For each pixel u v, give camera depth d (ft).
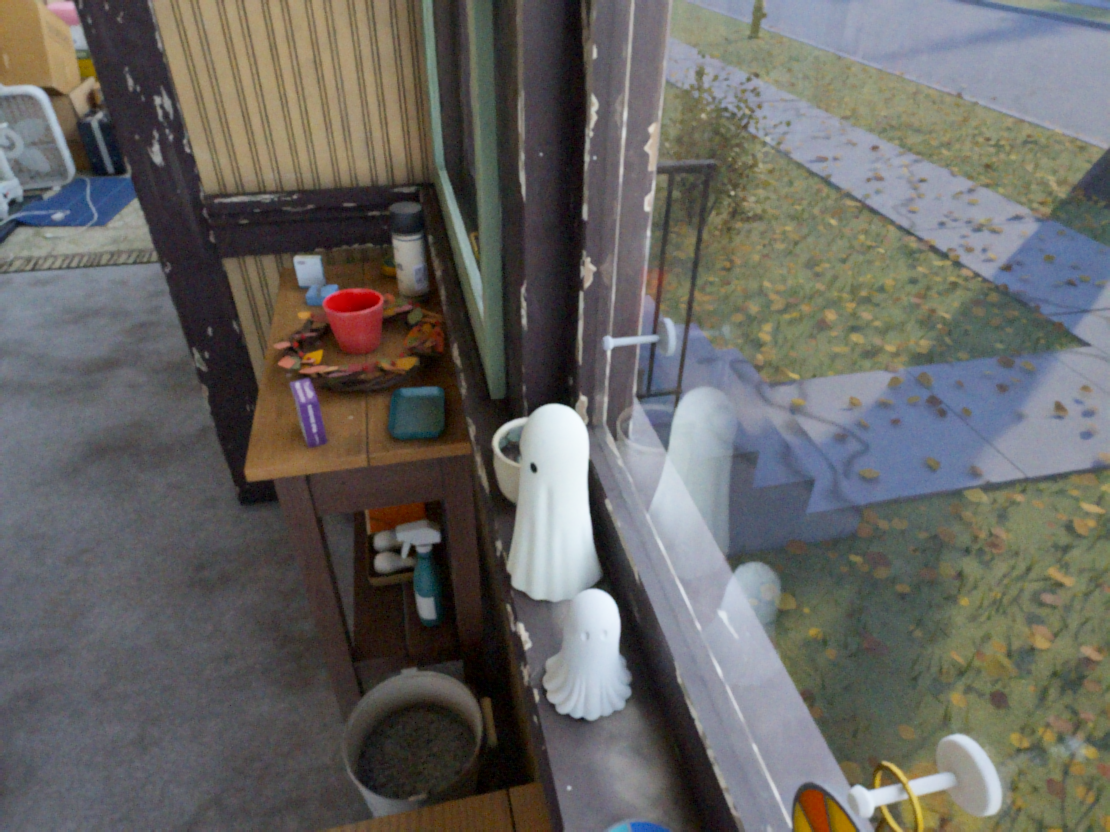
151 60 4.746
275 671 5.534
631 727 1.997
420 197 5.429
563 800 1.833
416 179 5.586
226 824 4.629
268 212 5.396
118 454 7.572
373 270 5.546
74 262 11.268
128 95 4.829
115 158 14.373
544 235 2.420
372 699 4.531
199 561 6.410
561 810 1.813
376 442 3.836
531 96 2.153
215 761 4.958
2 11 13.153
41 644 5.680
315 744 5.073
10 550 6.462
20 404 8.246
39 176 14.445
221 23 4.723
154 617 5.913
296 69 4.970
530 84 2.133
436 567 4.980
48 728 5.122
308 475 3.881
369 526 5.856
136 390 8.525
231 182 5.292
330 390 4.218
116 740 5.063
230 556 6.465
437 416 4.030
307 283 5.246
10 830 4.570
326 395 4.176
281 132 5.175
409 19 4.960
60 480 7.226
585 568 2.345
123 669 5.518
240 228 5.435
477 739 4.533
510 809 3.256
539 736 1.983
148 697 5.334
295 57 4.929
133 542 6.574
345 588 6.202
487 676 5.542
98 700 5.305
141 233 12.248
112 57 4.688
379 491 4.057
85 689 5.375
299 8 4.767
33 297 10.341
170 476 7.312
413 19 4.960
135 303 10.267
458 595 4.674
